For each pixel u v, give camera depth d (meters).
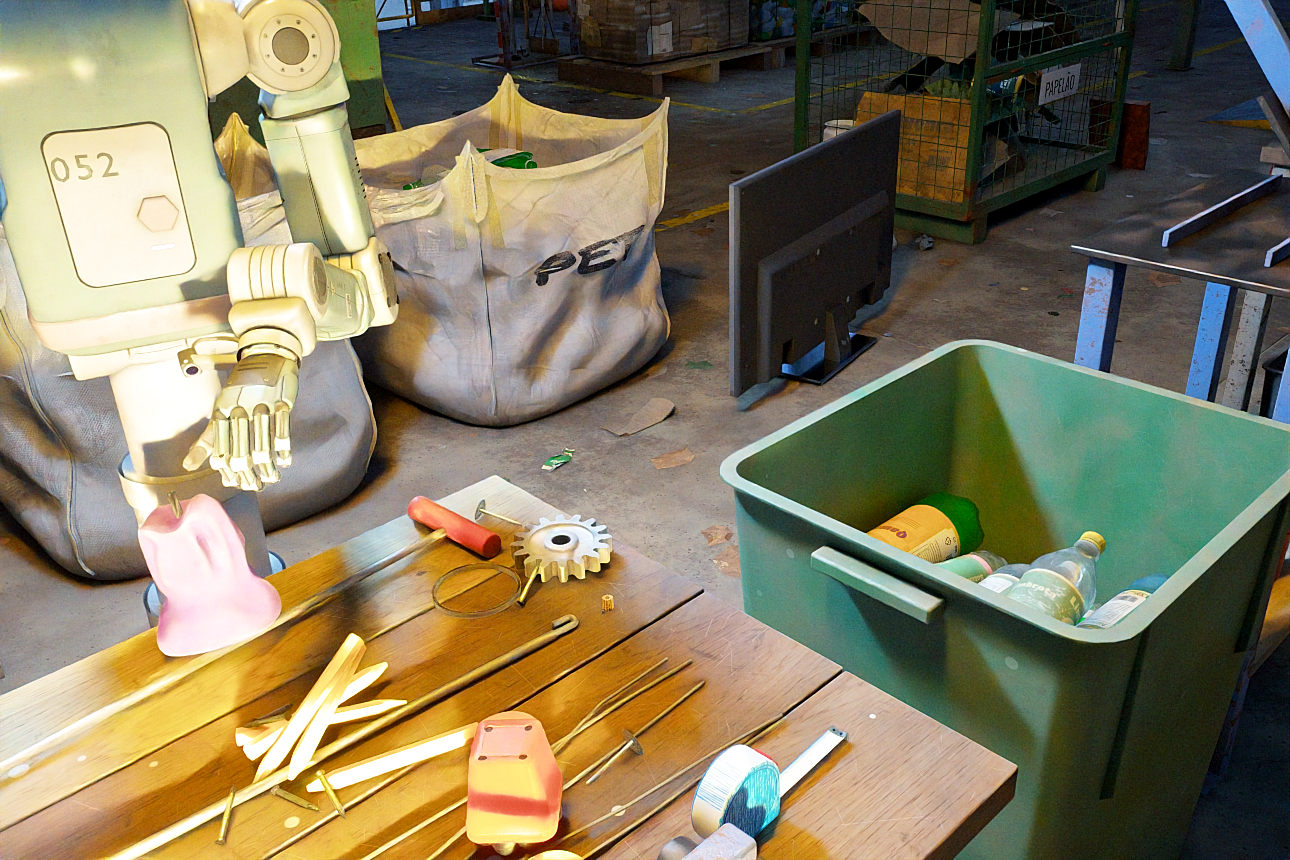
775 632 0.922
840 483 1.509
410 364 2.941
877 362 3.261
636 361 3.166
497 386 2.858
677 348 3.404
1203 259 1.562
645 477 2.709
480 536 1.025
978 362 1.644
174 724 0.850
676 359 3.331
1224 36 8.007
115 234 0.929
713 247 4.254
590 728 0.829
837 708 0.839
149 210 0.927
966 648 1.148
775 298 2.911
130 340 0.979
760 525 1.312
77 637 2.225
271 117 0.974
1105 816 1.240
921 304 3.656
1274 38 1.511
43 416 2.188
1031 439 1.623
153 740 0.835
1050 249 4.092
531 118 3.390
